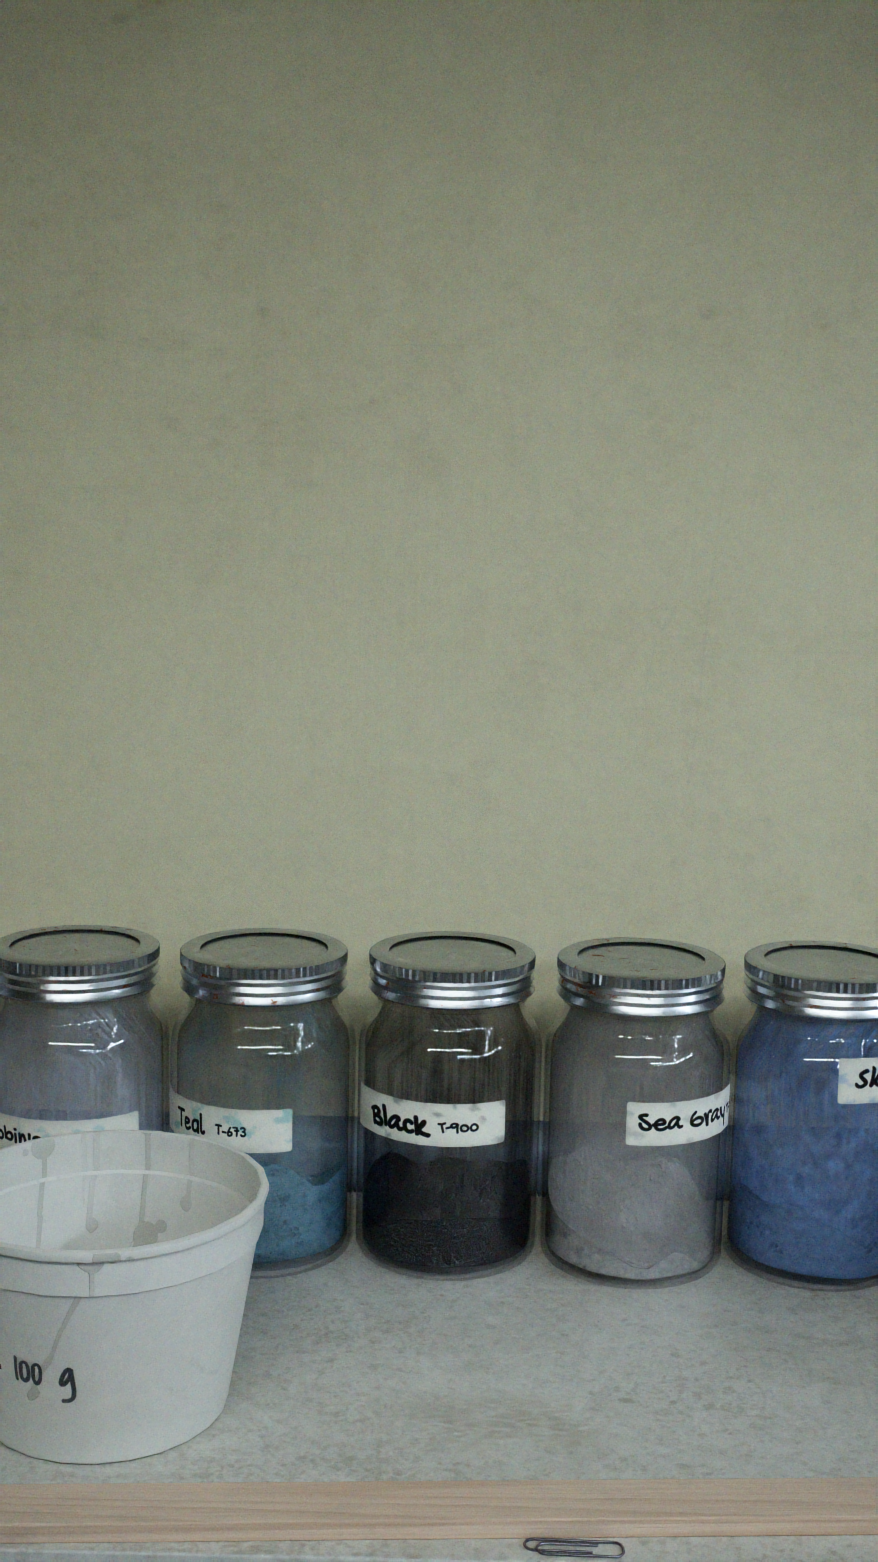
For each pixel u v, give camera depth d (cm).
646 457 81.8
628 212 80.1
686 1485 57.6
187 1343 59.2
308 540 82.4
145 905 85.2
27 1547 54.4
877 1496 57.2
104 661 83.3
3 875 84.9
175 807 84.4
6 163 79.9
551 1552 54.8
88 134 79.7
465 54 79.1
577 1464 60.0
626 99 79.4
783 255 80.4
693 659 83.2
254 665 83.3
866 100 79.3
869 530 82.3
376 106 79.4
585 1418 63.2
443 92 79.3
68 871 84.9
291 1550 54.5
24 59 79.2
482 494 82.1
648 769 84.1
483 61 79.1
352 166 79.8
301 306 80.8
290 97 79.4
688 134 79.6
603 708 83.6
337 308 80.8
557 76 79.2
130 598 82.9
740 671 83.3
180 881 85.0
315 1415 62.9
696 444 81.7
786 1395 65.2
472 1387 65.3
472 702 83.6
